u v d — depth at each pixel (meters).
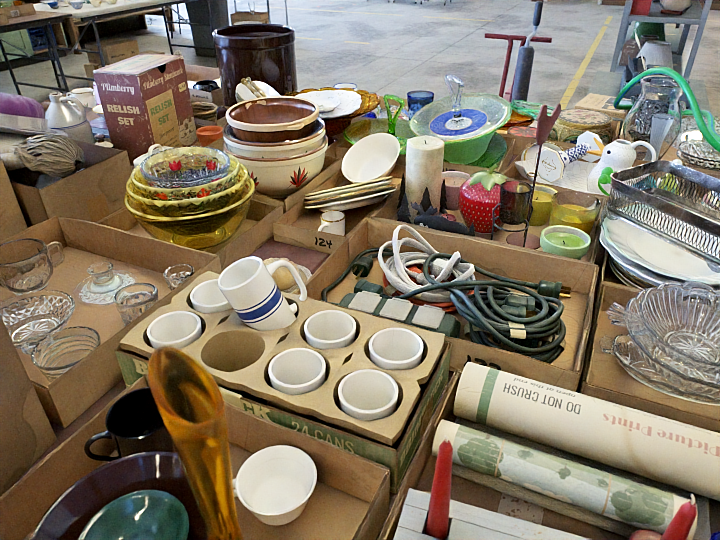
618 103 1.565
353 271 0.976
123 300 0.942
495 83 5.204
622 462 0.588
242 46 1.589
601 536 0.579
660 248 0.976
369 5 9.775
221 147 1.489
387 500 0.587
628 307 0.886
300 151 1.188
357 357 0.696
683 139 1.592
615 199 0.995
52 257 1.063
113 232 1.018
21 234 1.005
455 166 1.320
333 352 0.703
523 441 0.667
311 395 0.642
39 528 0.495
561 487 0.563
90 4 4.567
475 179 1.087
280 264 0.759
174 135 1.484
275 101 1.313
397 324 0.753
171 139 1.473
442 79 5.344
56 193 1.088
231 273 0.762
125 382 0.760
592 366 0.797
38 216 1.096
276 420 0.650
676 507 0.531
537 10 2.025
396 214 1.206
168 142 1.462
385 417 0.613
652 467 0.575
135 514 0.536
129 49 5.054
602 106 2.180
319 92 1.640
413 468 0.595
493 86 5.114
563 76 5.411
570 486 0.560
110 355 0.754
